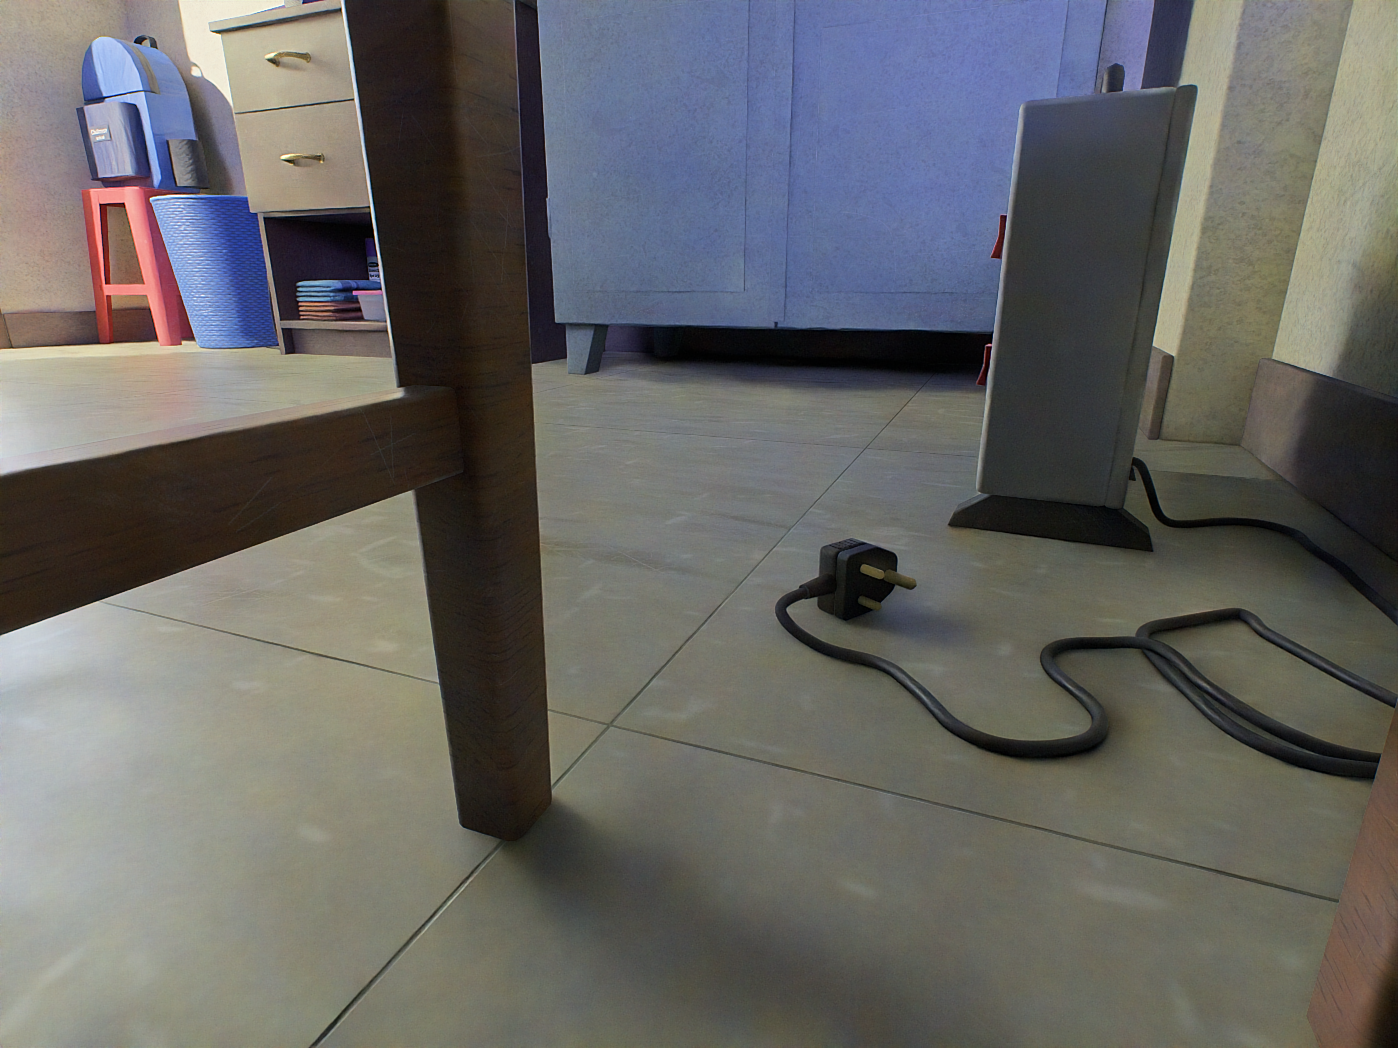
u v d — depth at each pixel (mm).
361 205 1743
